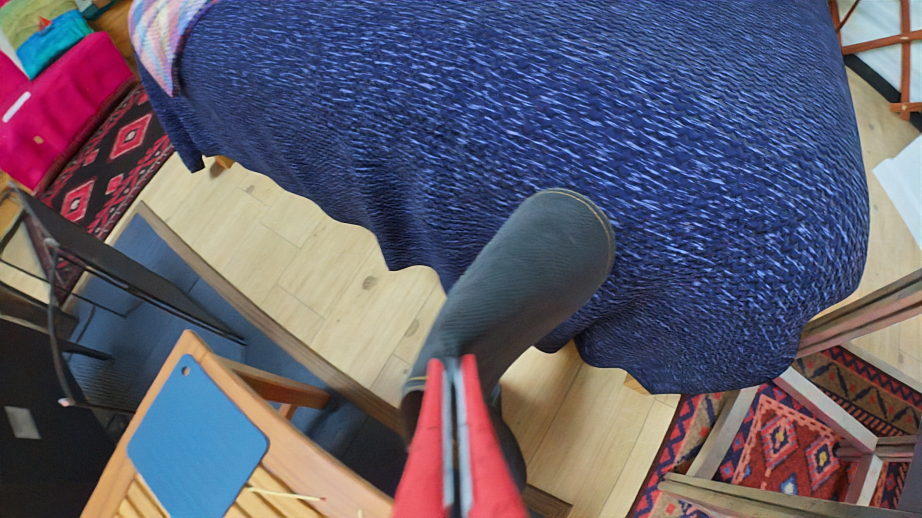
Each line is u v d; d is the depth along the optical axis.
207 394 0.379
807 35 0.337
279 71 0.452
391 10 0.383
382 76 0.387
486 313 0.126
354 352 0.851
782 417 0.679
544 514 0.659
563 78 0.320
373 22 0.385
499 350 0.152
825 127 0.268
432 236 0.516
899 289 0.314
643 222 0.327
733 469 0.650
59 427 0.463
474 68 0.347
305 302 0.914
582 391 0.775
